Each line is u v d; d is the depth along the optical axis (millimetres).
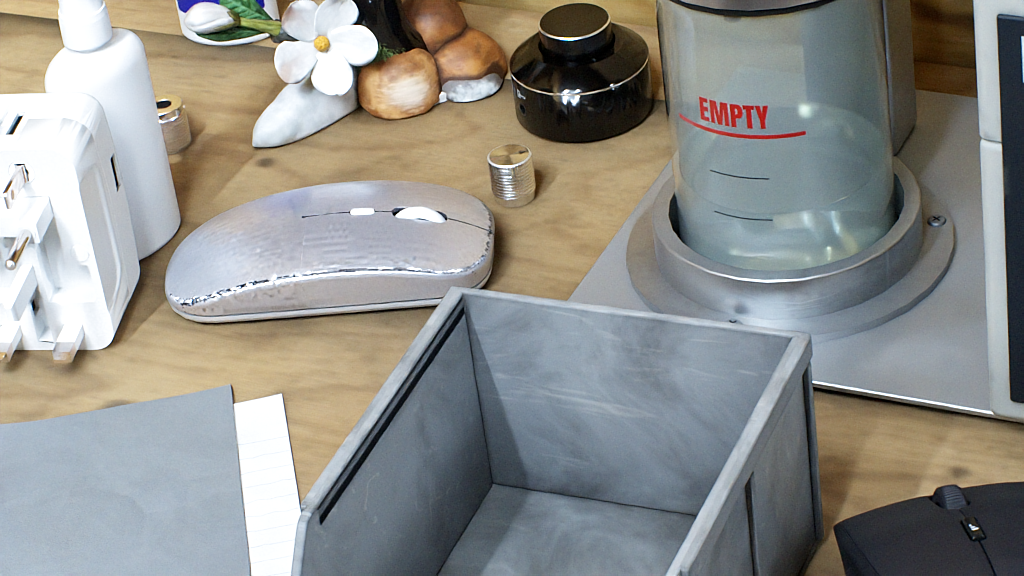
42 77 1147
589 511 882
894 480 882
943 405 900
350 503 804
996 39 813
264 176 1067
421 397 840
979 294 944
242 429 942
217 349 981
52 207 958
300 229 990
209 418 948
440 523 864
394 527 833
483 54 1094
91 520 912
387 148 1072
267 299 982
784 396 804
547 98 1050
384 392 823
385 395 821
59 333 988
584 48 1050
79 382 975
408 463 837
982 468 882
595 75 1047
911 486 879
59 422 957
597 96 1047
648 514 878
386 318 984
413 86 1082
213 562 888
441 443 857
